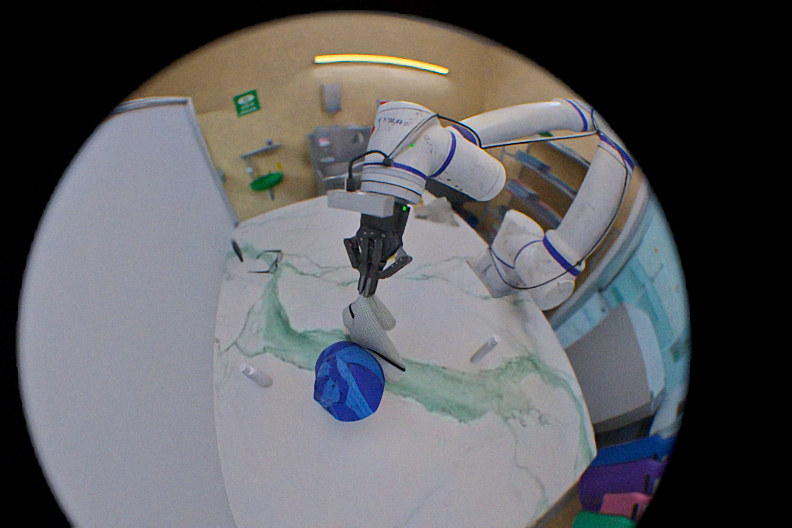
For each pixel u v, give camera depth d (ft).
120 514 0.294
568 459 1.211
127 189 0.652
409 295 2.291
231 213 3.250
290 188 5.180
